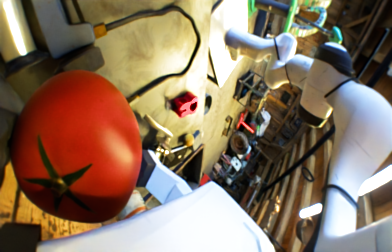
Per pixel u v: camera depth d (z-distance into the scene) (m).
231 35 0.577
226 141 5.554
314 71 0.219
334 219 0.085
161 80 0.272
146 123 0.313
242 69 2.801
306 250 0.085
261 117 5.468
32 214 0.091
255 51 0.522
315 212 1.788
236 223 0.061
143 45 0.202
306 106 0.262
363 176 0.085
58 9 0.063
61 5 0.069
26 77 0.070
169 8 0.191
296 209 2.864
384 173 0.586
